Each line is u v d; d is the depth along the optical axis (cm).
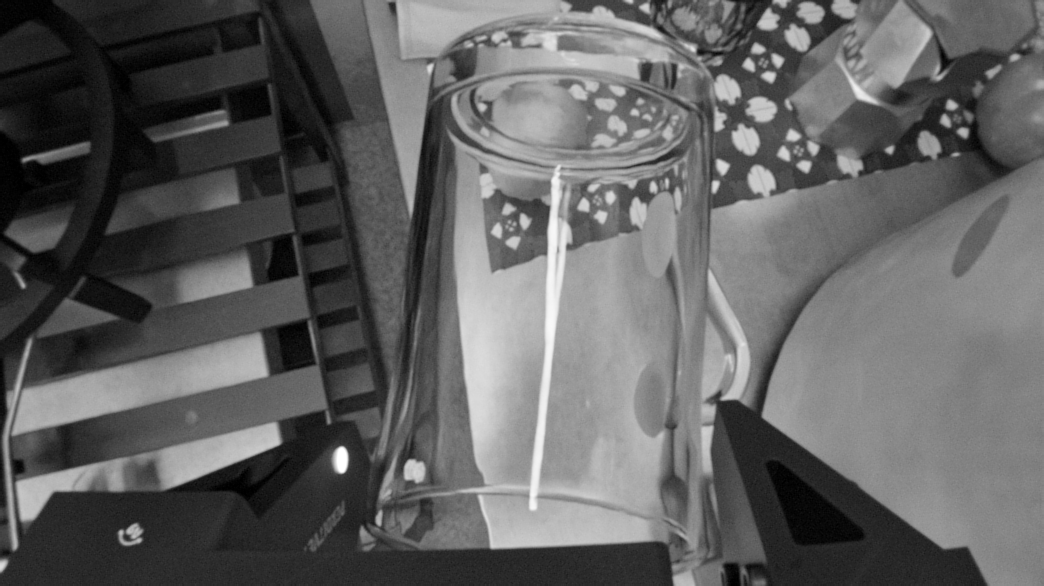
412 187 40.8
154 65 77.7
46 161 62.9
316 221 89.0
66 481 56.3
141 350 52.3
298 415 52.2
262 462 10.8
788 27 46.1
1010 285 19.6
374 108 103.5
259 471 10.6
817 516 10.2
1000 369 18.6
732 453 11.0
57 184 49.0
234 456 58.3
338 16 79.4
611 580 6.6
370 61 90.7
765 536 9.4
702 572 31.4
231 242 55.1
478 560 7.0
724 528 11.9
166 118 89.5
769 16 46.2
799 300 41.0
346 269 102.1
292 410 52.2
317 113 87.3
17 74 58.4
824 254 41.9
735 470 10.8
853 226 42.6
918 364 22.9
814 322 34.2
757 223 42.1
